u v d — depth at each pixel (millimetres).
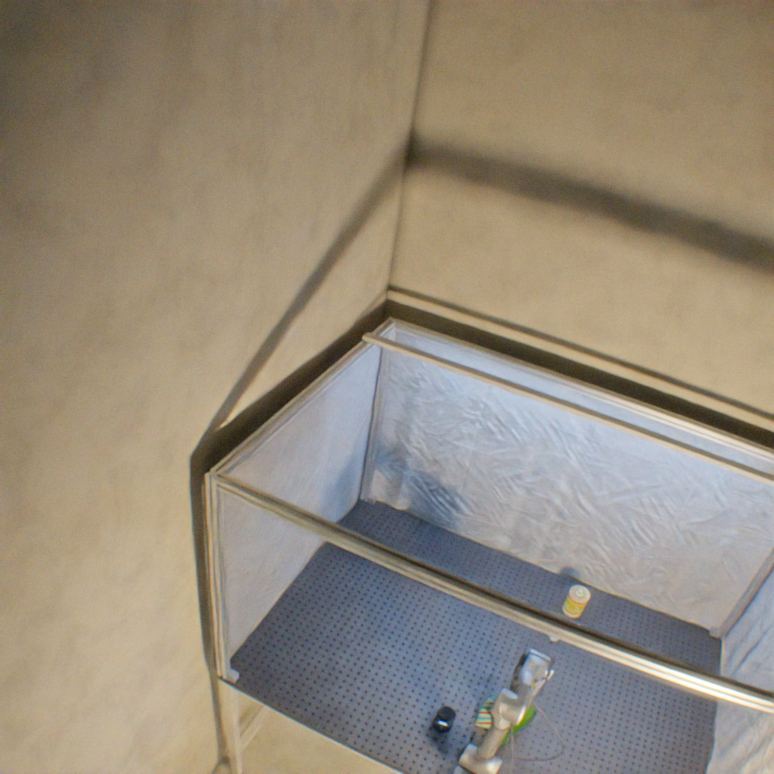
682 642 2174
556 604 2285
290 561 2162
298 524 1372
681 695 1968
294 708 1810
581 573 2391
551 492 2273
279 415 1665
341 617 2127
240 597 1866
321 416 1975
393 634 2094
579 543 2328
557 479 2239
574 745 1792
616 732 1838
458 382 2241
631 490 2139
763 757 1379
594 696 1954
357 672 1950
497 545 2489
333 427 2118
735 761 1550
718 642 2178
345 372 2047
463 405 2271
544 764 1731
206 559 1589
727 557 2078
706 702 1943
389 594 2240
